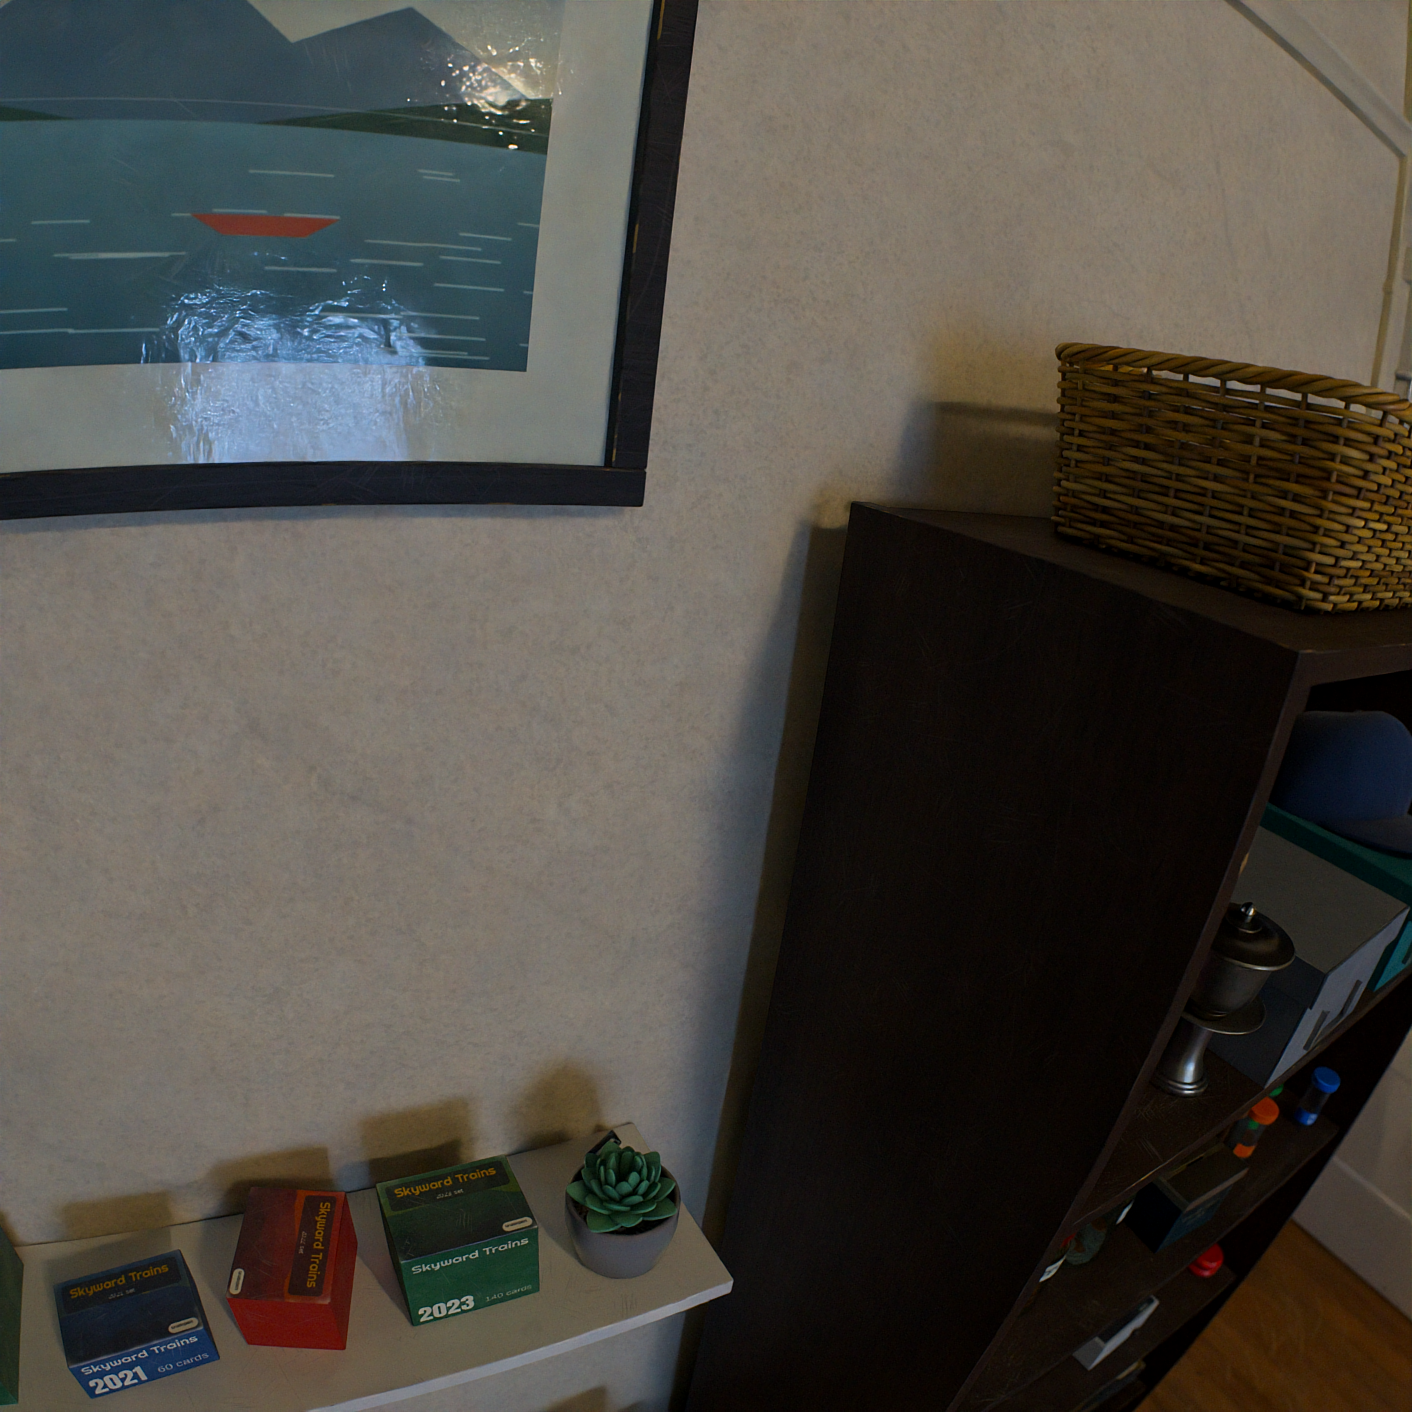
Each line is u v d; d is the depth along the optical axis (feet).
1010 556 1.415
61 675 1.325
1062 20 1.680
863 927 1.875
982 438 2.051
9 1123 1.539
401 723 1.663
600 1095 2.313
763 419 1.767
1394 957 2.265
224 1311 1.641
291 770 1.592
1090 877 1.325
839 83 1.534
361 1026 1.877
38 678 1.306
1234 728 1.080
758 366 1.715
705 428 1.717
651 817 2.025
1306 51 2.037
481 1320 1.755
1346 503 1.170
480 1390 2.688
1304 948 1.853
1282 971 1.858
